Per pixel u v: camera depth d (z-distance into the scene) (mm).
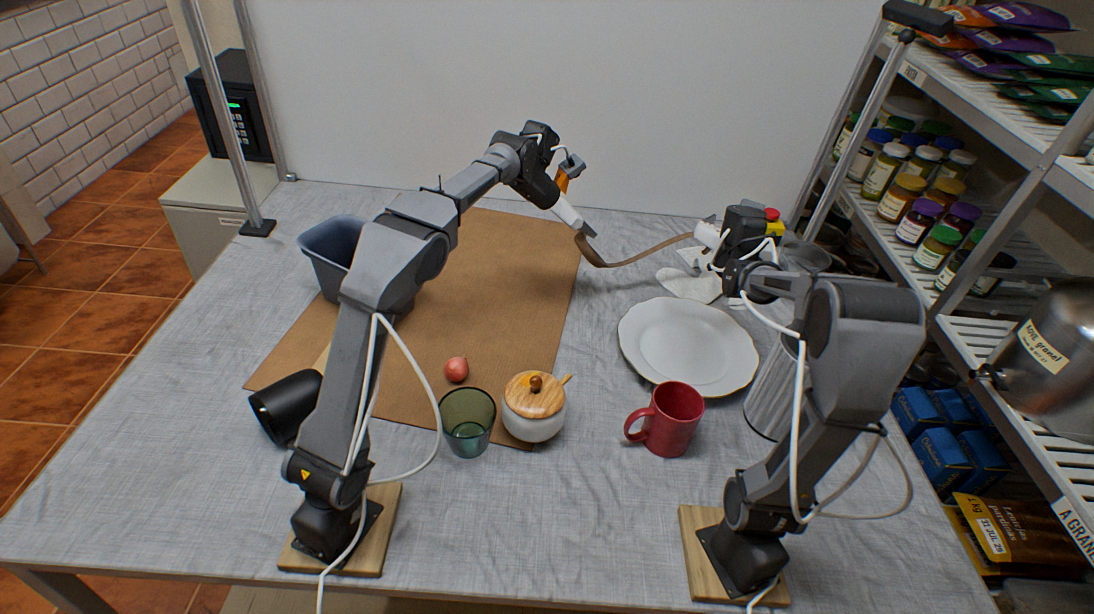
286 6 1148
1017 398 988
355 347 602
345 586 697
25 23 2493
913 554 796
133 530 723
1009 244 1445
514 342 1039
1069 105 1065
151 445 817
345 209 1331
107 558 694
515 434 844
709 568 736
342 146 1351
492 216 1358
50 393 1943
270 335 1002
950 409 1287
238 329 1006
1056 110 1052
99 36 2910
